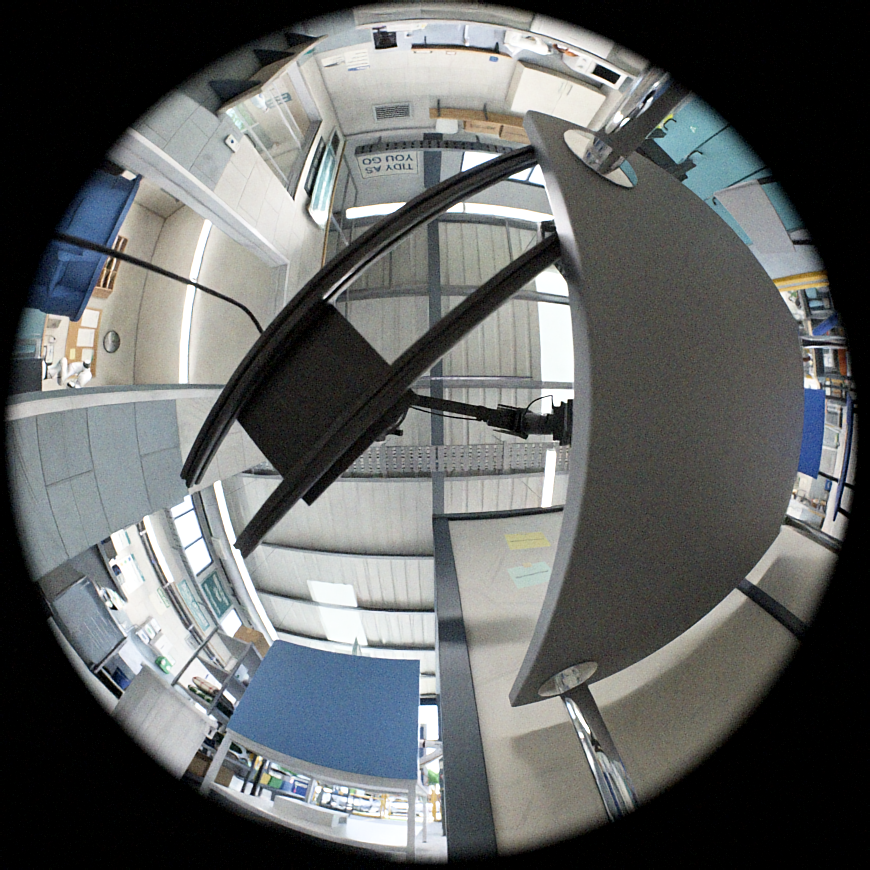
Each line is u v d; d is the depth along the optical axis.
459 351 3.487
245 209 0.742
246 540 0.188
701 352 0.138
